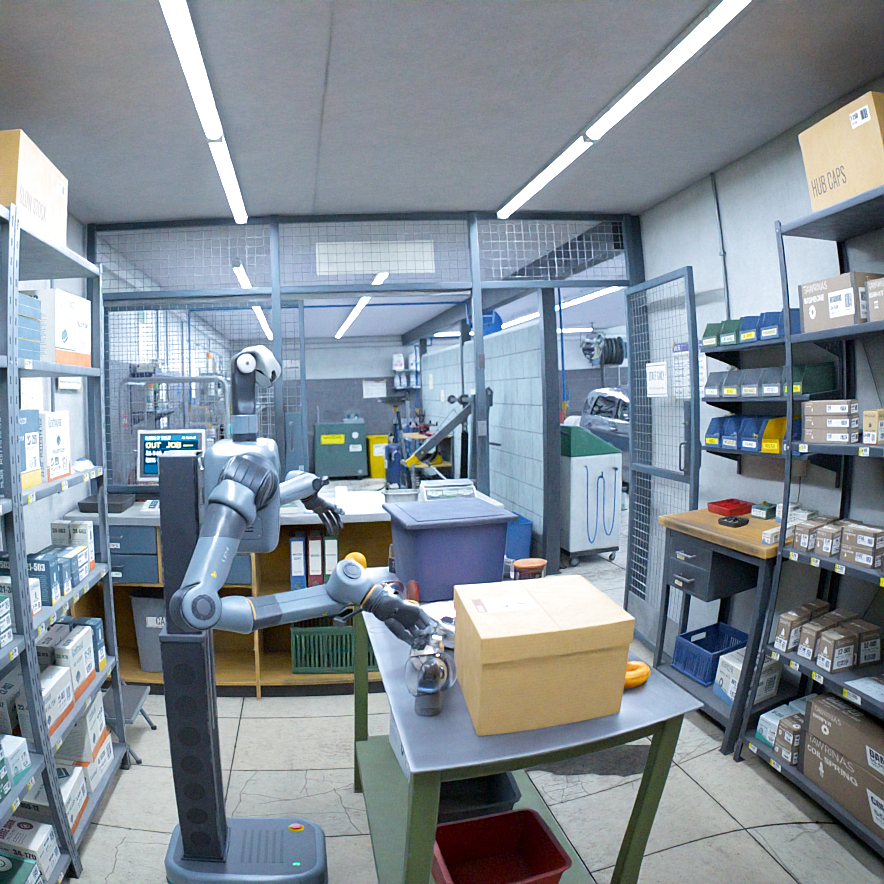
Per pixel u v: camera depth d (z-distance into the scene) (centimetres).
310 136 307.9
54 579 227.3
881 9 139.8
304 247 551.4
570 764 257.7
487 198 414.3
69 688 227.6
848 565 163.1
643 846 112.9
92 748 240.7
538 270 614.7
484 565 225.2
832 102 209.5
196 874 163.6
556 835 167.3
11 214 196.0
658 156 322.5
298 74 243.7
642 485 429.9
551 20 198.1
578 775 244.5
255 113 279.3
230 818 201.2
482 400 435.2
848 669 163.1
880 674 157.6
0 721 194.8
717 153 307.7
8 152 207.7
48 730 192.5
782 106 231.4
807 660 179.5
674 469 400.5
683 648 295.7
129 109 267.6
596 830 193.1
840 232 204.4
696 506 333.8
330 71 241.7
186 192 388.9
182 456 182.6
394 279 723.0
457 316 949.2
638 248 442.5
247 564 374.2
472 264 440.8
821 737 162.4
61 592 236.3
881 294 154.8
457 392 969.6
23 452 214.5
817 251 244.8
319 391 1456.0
